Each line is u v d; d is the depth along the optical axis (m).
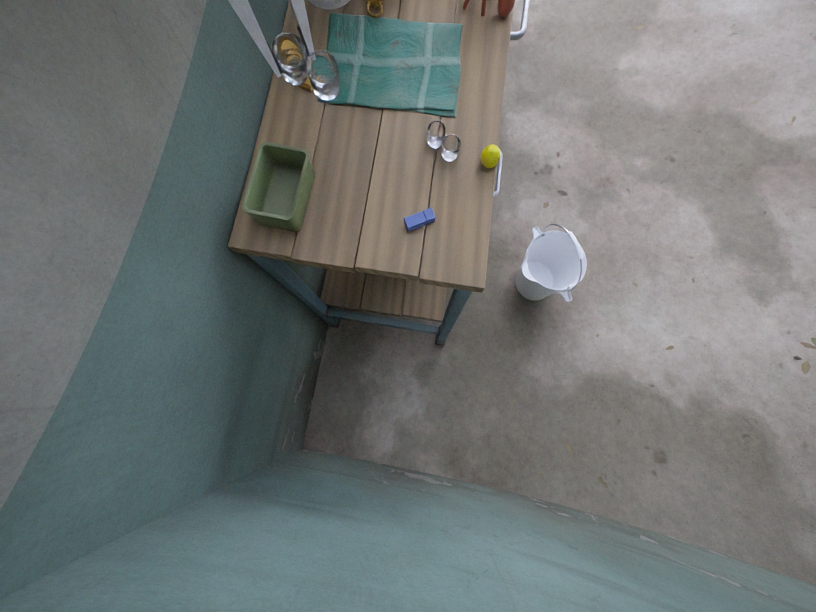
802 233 1.579
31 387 0.438
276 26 0.850
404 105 0.795
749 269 1.549
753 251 1.568
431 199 0.736
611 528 1.196
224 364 0.785
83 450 0.508
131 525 0.613
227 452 0.857
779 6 1.859
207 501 0.759
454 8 0.861
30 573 0.486
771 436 1.389
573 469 1.372
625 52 1.860
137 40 0.512
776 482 1.354
